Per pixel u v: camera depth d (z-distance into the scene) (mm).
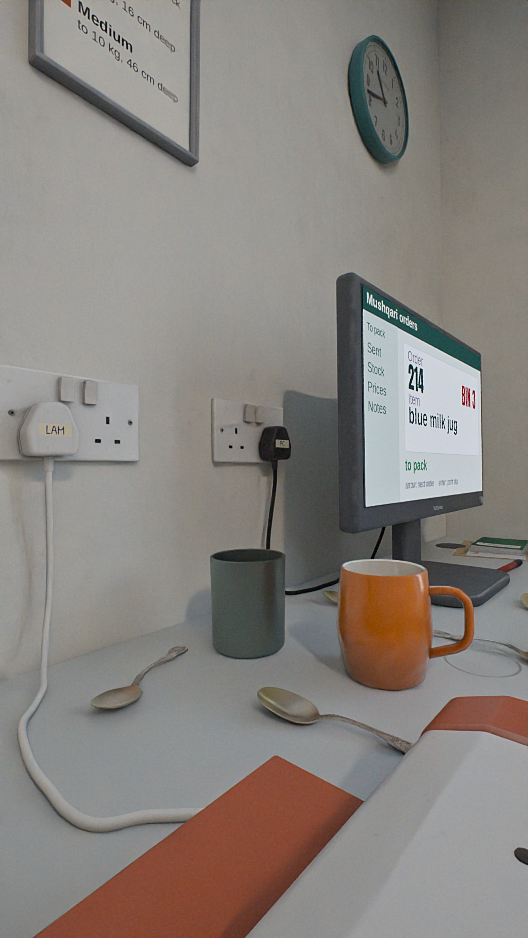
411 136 1116
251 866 169
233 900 156
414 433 647
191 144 568
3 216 413
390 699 361
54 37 442
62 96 456
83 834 230
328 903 125
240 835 184
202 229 595
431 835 143
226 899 156
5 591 410
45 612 419
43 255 439
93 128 480
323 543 798
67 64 452
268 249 696
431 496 692
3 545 409
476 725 205
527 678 394
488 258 1184
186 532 567
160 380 541
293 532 733
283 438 659
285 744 304
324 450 805
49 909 191
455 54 1237
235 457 622
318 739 309
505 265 1157
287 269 731
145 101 521
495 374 1174
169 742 307
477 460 871
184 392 568
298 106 760
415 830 146
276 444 646
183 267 570
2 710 352
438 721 220
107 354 489
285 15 737
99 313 483
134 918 150
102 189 487
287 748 299
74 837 228
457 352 792
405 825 149
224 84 629
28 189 430
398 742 296
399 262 1053
